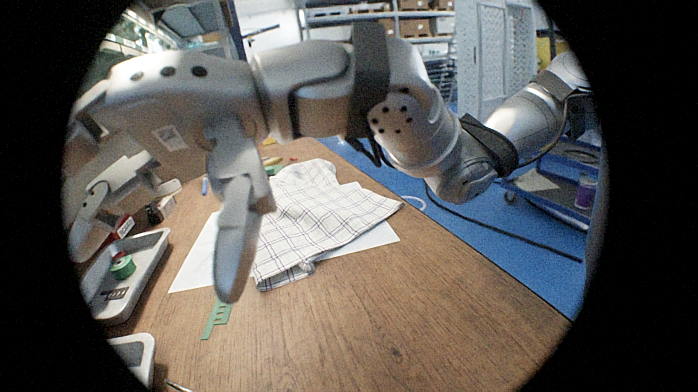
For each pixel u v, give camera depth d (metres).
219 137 0.123
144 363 0.178
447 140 0.188
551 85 0.209
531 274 1.221
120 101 0.097
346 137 0.173
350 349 0.207
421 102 0.146
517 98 0.232
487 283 0.244
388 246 0.330
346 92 0.136
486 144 0.234
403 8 6.746
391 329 0.219
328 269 0.308
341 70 0.134
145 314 0.271
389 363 0.190
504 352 0.175
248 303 0.274
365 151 0.175
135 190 0.143
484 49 2.078
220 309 0.269
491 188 2.166
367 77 0.129
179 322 0.257
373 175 2.912
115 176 0.141
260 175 0.115
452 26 7.447
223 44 1.627
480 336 0.194
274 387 0.183
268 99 0.128
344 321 0.235
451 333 0.203
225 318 0.256
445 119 0.176
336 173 0.625
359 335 0.219
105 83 0.101
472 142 0.233
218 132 0.125
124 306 0.248
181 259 0.375
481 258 0.279
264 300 0.276
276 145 1.074
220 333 0.239
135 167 0.145
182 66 0.111
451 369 0.174
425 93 0.139
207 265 0.352
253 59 0.131
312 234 0.377
